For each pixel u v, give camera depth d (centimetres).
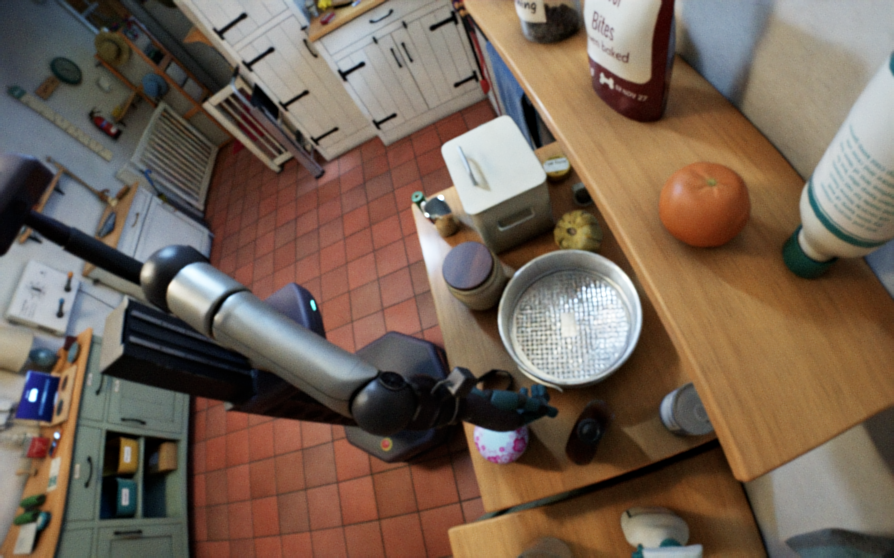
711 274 24.1
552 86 37.6
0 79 165.2
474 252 67.3
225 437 191.9
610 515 60.9
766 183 25.1
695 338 22.8
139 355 58.9
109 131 236.2
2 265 146.3
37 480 122.5
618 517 60.3
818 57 17.9
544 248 76.4
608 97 32.9
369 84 208.5
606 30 26.6
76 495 120.0
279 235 250.6
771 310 21.5
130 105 268.8
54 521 107.3
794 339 20.2
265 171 296.9
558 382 57.2
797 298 21.1
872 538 18.0
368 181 240.9
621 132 32.0
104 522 125.8
